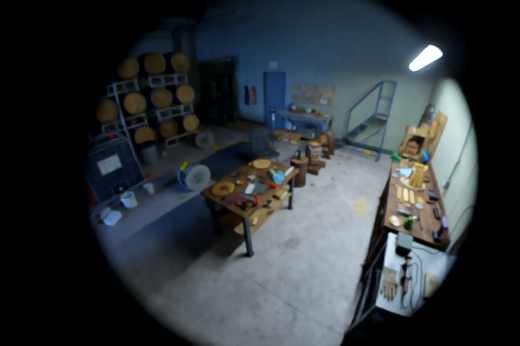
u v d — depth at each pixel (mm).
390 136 4792
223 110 6853
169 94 4546
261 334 1454
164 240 2340
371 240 2432
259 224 2207
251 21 5471
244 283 1900
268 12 5036
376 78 4361
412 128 3615
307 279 1958
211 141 5051
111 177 2806
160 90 4299
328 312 1635
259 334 1453
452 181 1661
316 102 5560
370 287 1569
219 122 7077
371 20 3774
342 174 4017
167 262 2052
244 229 1952
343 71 4737
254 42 5782
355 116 5106
